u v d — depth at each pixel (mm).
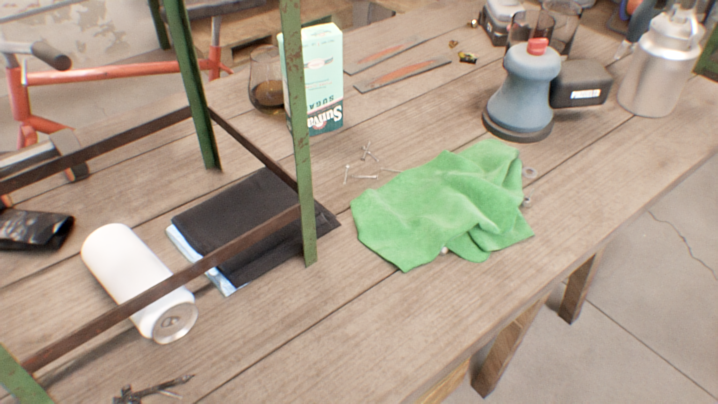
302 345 597
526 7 1257
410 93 979
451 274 673
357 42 1121
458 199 731
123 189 780
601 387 1361
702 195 1894
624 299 1561
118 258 602
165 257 688
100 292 647
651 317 1517
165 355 586
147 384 562
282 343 600
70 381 563
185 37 671
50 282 657
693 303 1554
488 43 1124
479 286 660
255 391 557
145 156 836
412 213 747
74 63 2410
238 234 696
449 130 897
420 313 630
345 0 2775
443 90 988
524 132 867
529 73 802
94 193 773
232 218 716
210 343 598
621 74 1039
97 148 672
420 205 753
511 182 786
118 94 2321
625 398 1340
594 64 869
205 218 707
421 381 568
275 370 575
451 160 815
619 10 2780
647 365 1407
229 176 804
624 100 941
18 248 686
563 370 1394
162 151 846
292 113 509
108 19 2397
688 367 1405
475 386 1345
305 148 550
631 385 1366
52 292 646
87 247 624
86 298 640
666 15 845
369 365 581
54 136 833
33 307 630
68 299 639
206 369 575
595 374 1387
